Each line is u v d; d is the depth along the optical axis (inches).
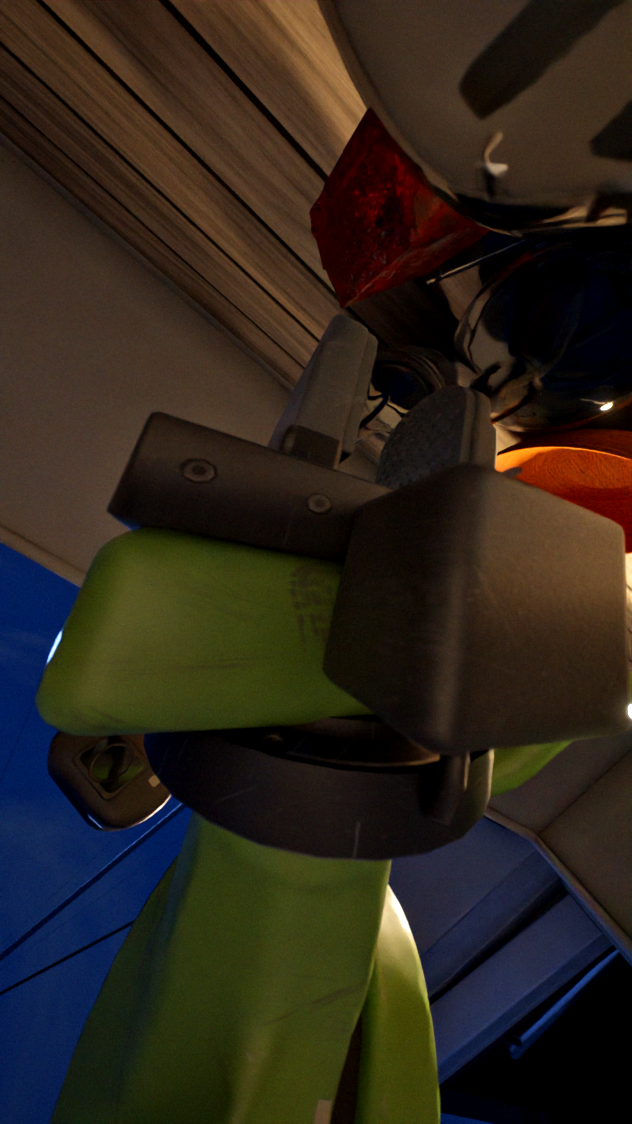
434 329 7.06
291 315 9.73
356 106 4.65
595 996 42.65
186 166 7.36
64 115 8.30
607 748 22.45
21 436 13.12
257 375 14.51
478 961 24.53
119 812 6.20
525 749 7.35
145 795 6.59
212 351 14.02
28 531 13.66
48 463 13.44
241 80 5.27
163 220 9.51
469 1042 21.41
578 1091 28.39
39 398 13.05
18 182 11.94
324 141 5.27
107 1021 1.98
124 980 2.14
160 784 6.87
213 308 12.17
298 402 2.22
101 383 13.39
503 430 8.41
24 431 13.11
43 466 13.42
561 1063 30.27
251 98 5.40
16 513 13.48
